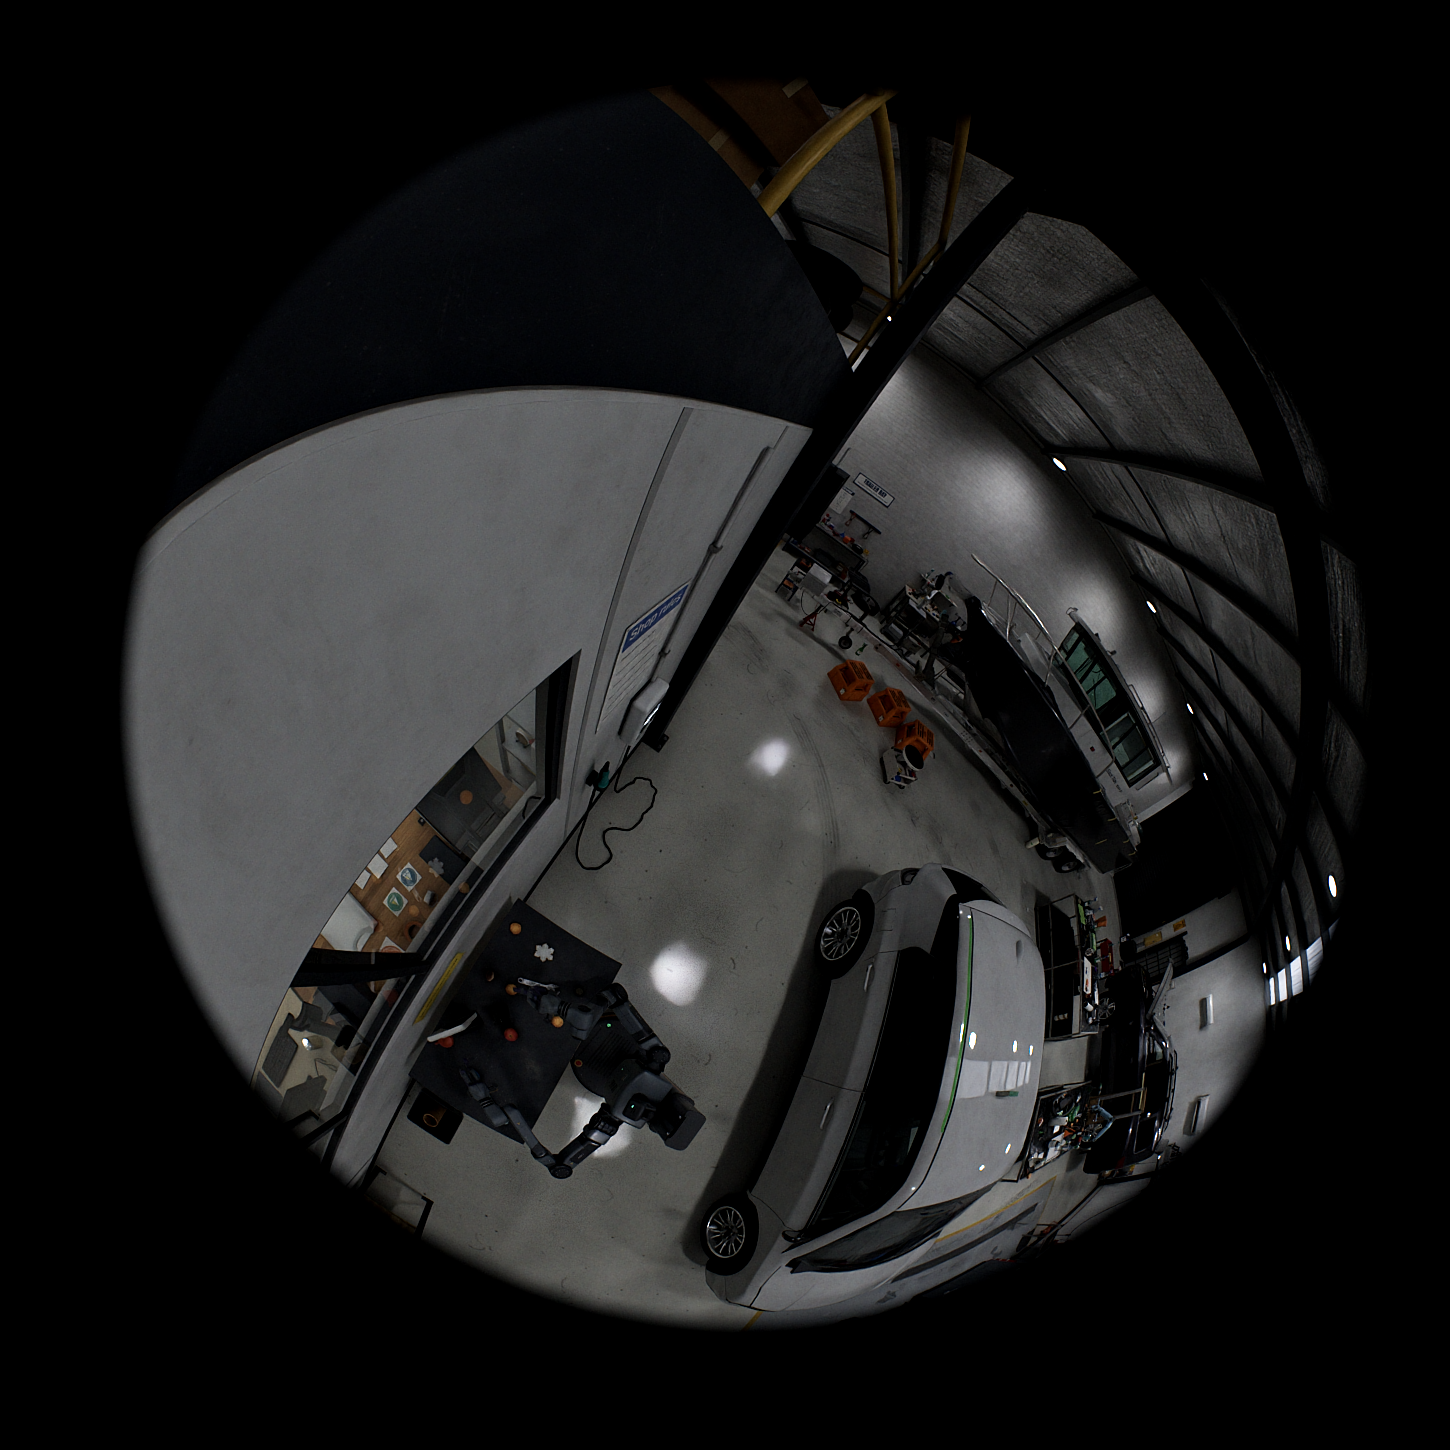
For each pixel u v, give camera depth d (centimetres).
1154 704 586.4
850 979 207.9
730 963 234.6
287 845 16.3
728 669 426.3
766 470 117.4
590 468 40.5
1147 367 78.2
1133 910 603.0
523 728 145.0
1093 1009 247.2
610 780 276.5
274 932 12.0
